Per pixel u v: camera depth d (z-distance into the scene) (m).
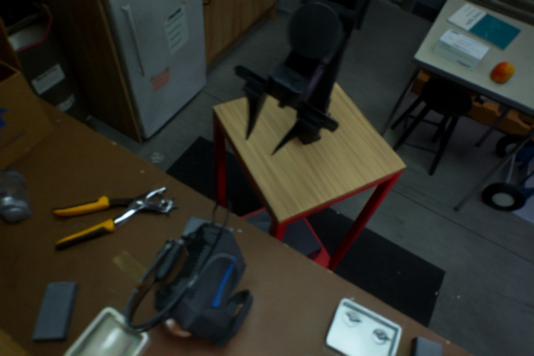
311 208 0.887
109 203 0.801
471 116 2.409
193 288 0.600
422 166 2.153
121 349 0.614
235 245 0.701
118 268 0.746
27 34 1.352
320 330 0.719
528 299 1.758
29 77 1.412
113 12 1.386
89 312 0.694
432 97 1.824
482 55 1.453
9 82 0.757
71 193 0.829
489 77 1.477
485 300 1.733
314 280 0.774
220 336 0.630
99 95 1.878
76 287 0.705
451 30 1.533
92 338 0.609
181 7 1.713
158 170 0.887
